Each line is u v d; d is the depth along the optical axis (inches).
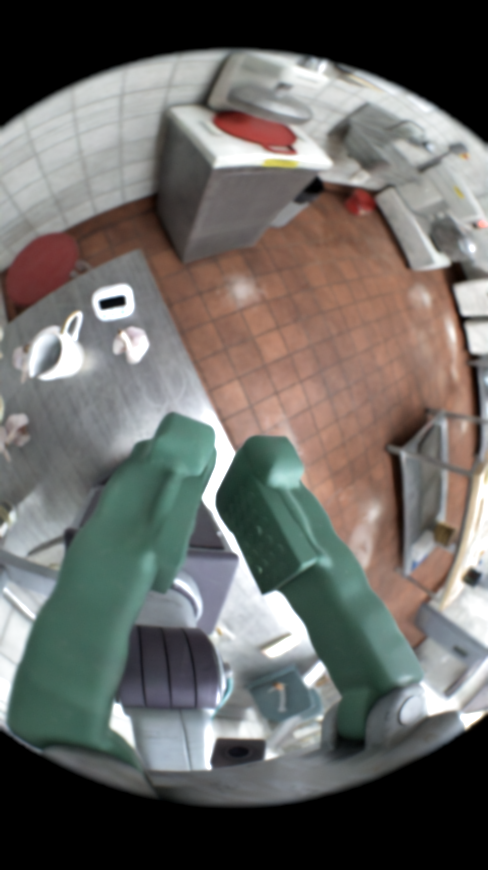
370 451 64.69
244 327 49.88
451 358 73.47
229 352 49.93
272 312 50.92
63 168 14.30
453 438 80.80
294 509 2.52
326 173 37.94
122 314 14.64
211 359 49.20
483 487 35.45
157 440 2.35
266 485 2.68
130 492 2.07
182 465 2.39
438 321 68.43
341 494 64.02
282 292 50.75
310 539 2.29
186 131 13.02
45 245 21.13
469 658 49.52
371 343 59.49
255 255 47.66
